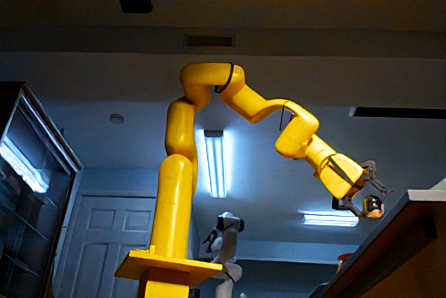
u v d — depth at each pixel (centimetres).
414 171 371.3
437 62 220.7
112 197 381.4
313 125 110.9
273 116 309.3
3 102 209.4
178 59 229.7
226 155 364.9
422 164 359.7
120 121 319.9
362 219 476.5
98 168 398.1
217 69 119.0
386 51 222.4
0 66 242.9
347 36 229.3
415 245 64.5
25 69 244.4
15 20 239.6
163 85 250.2
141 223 367.3
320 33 231.2
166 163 110.2
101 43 232.4
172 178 107.9
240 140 341.6
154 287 92.6
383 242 74.2
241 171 390.1
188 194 108.2
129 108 310.5
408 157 350.7
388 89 242.6
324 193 421.9
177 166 109.3
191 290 329.9
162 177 109.2
